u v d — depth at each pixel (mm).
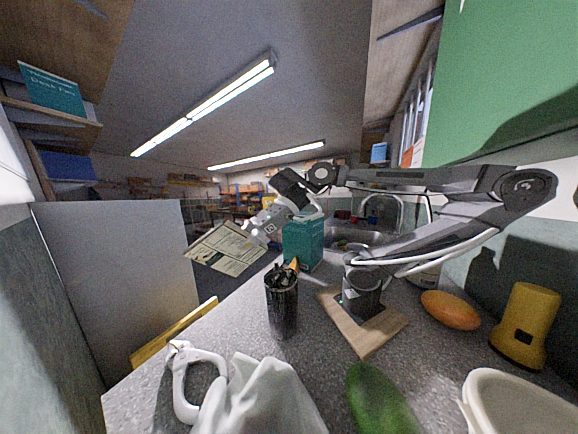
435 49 631
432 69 718
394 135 1149
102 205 455
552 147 142
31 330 170
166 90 1332
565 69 94
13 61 552
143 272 554
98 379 425
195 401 164
